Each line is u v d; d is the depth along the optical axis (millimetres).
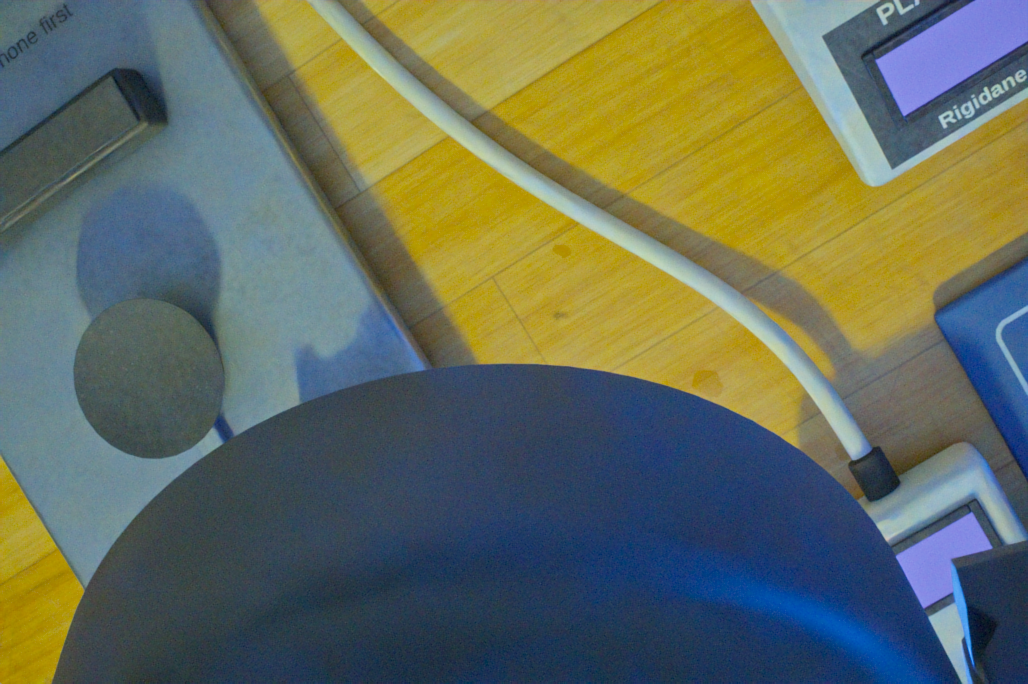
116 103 397
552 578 68
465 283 425
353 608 68
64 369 429
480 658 68
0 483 458
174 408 410
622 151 413
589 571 68
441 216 424
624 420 81
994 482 386
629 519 71
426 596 67
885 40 350
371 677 68
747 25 403
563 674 69
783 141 406
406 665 68
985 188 399
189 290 420
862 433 401
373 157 425
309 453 80
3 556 461
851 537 81
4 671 467
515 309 424
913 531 389
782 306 412
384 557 69
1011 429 402
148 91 410
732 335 416
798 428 416
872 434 413
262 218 413
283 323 417
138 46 412
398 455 77
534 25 412
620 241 411
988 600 86
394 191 425
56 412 432
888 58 353
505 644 68
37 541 458
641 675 69
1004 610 85
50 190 406
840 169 405
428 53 418
